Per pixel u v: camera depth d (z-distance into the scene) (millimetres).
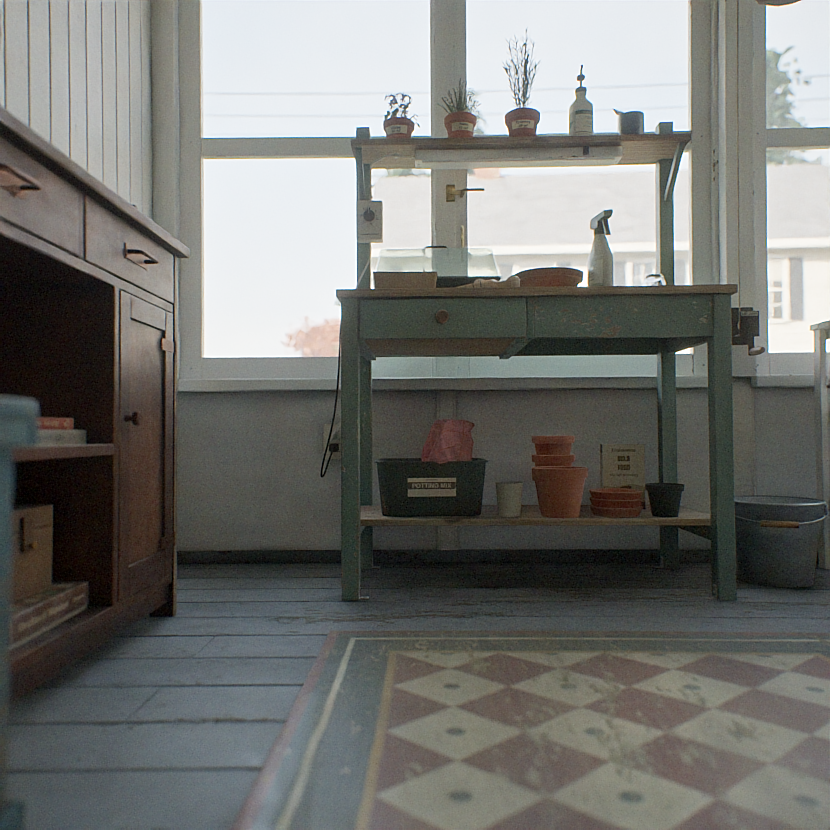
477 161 2124
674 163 2128
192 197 2379
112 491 1358
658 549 2302
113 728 1040
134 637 1497
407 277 1818
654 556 2288
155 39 2359
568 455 2004
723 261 2284
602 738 988
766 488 2301
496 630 1524
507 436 2322
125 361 1409
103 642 1334
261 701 1135
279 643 1442
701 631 1517
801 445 2303
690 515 1910
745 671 1263
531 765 910
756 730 1018
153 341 1570
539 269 2009
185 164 2382
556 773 889
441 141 2090
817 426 2218
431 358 2352
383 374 2353
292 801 826
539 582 2005
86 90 1906
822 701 1128
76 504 1359
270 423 2336
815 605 1744
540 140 2085
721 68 2306
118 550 1377
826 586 1954
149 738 1004
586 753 943
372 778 878
